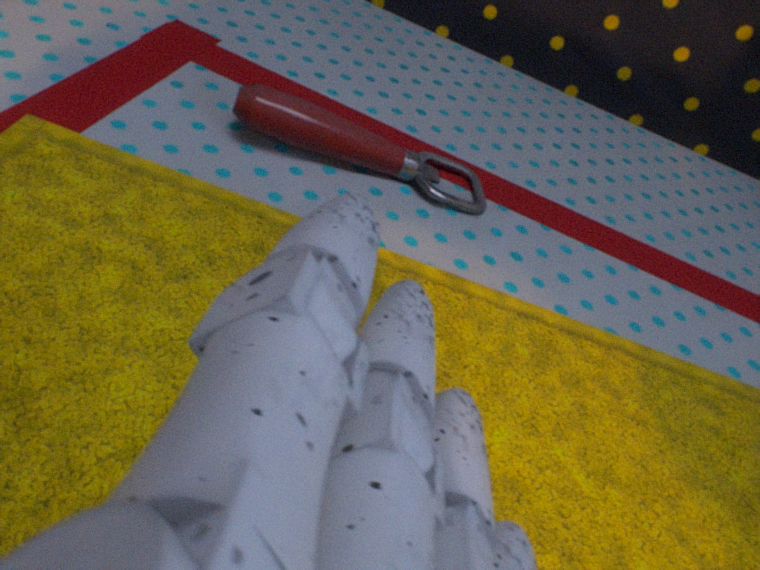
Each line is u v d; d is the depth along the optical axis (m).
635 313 0.323
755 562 0.229
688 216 0.423
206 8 0.408
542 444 0.236
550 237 0.348
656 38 0.469
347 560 0.055
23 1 0.342
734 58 0.463
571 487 0.226
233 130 0.322
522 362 0.264
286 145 0.328
